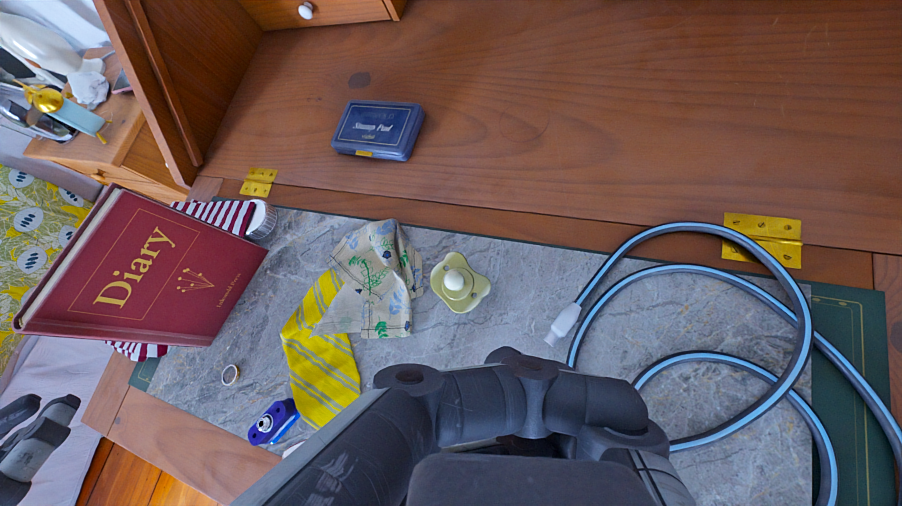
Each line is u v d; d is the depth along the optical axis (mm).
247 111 510
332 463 56
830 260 254
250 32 541
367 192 398
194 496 1178
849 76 289
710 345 256
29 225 1047
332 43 502
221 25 500
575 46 378
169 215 307
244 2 512
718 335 256
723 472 232
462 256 324
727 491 229
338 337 344
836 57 296
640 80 343
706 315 263
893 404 221
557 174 337
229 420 354
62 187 1156
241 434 345
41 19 1042
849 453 220
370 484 56
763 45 318
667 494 66
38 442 230
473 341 307
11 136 1045
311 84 487
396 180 391
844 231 257
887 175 260
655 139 320
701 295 268
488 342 303
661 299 275
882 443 217
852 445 221
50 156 926
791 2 323
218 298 376
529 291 306
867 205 258
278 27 542
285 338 347
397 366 92
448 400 83
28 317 262
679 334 264
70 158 892
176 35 451
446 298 317
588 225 313
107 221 272
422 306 331
